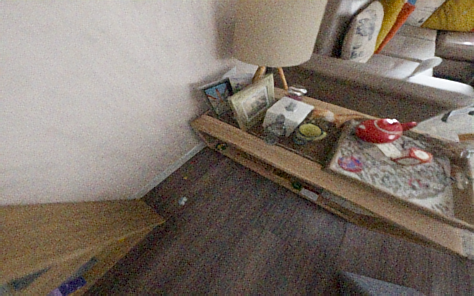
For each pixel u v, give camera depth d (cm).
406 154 49.7
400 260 68.0
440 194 46.7
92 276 60.2
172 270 66.4
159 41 40.7
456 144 54.2
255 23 40.3
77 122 38.4
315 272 65.6
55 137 36.9
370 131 53.3
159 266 67.3
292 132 65.0
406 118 80.2
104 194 63.3
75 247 37.6
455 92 62.1
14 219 35.6
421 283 63.1
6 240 30.7
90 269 61.6
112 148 51.5
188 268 66.8
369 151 53.4
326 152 58.2
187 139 86.0
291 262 67.8
